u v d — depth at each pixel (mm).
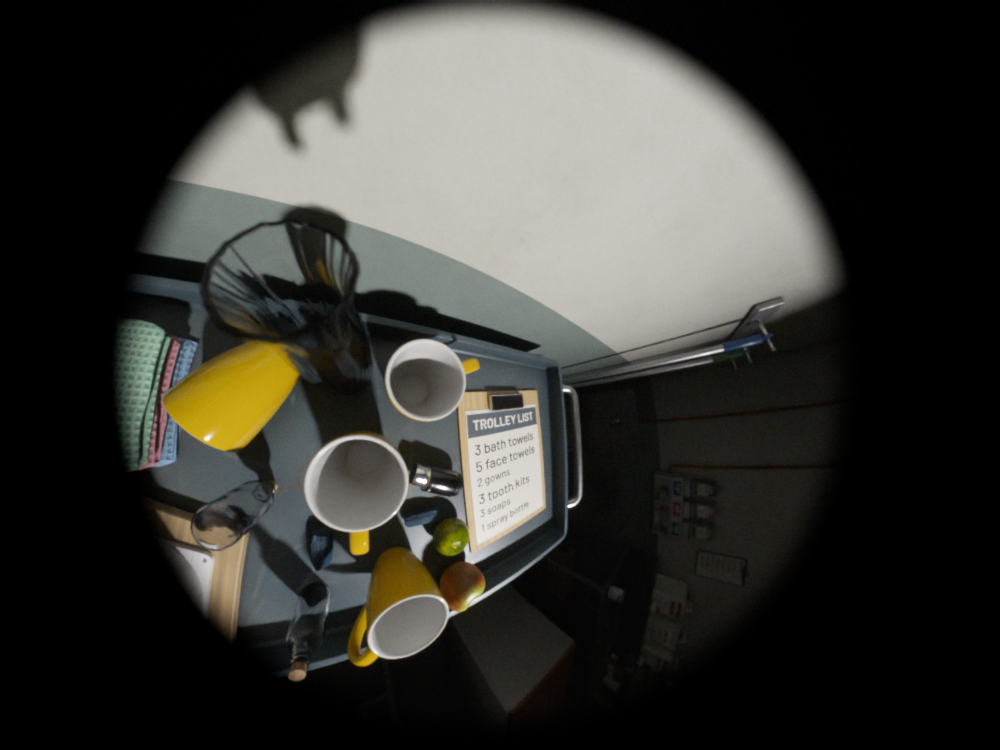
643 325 355
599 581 1027
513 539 298
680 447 916
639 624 647
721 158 50
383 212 129
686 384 950
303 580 105
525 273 227
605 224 142
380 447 209
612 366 766
